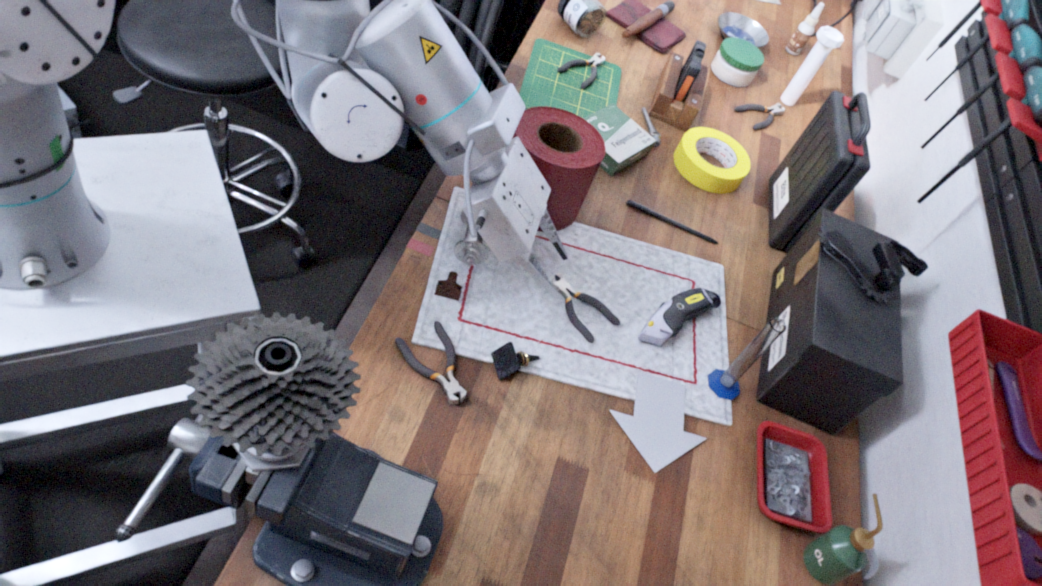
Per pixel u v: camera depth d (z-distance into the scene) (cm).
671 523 91.1
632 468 94.2
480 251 103.9
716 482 96.4
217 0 158.4
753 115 151.1
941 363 100.1
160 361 174.1
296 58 90.2
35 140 76.1
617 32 155.9
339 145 81.9
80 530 148.9
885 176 139.9
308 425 60.4
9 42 59.9
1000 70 96.9
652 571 86.7
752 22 169.2
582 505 89.2
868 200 142.8
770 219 130.2
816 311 98.7
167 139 106.7
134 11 149.5
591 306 107.8
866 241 110.9
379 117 82.4
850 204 141.7
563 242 114.1
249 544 76.5
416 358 95.1
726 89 154.2
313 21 86.2
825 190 116.6
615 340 105.4
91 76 220.9
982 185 102.0
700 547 90.2
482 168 90.6
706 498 94.5
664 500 92.7
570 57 145.0
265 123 228.9
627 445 96.0
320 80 81.4
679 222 125.1
